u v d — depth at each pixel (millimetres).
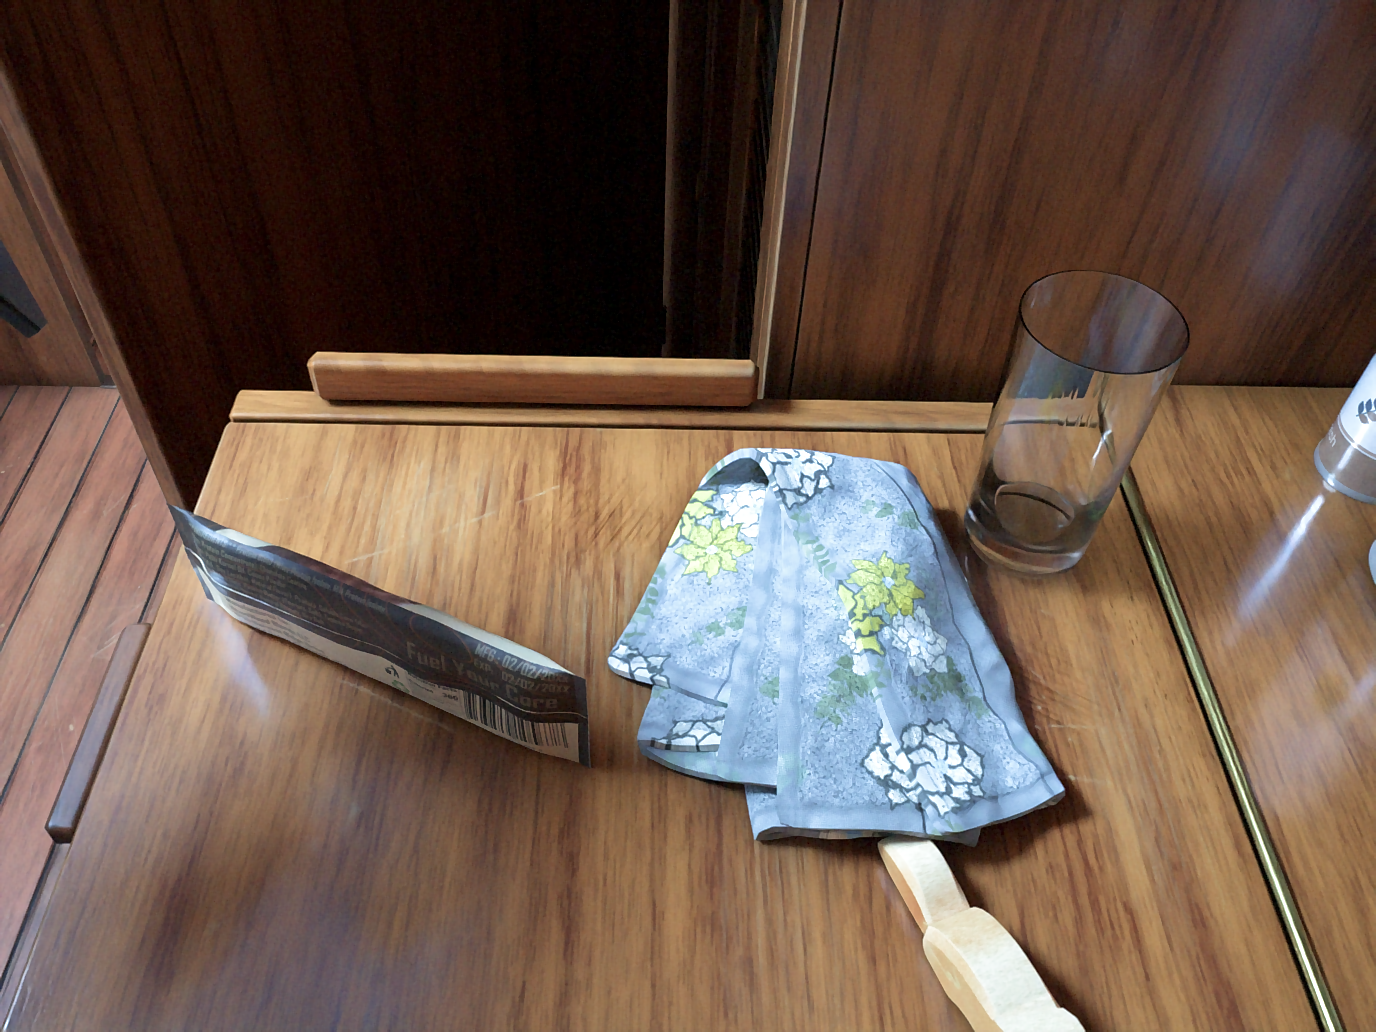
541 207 1120
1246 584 534
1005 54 492
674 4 1309
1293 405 618
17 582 1464
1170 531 554
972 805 432
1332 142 525
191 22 628
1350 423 560
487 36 929
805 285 579
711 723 460
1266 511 565
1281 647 510
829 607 472
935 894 413
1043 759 452
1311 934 423
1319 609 525
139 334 659
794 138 519
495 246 1051
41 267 1558
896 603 470
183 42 627
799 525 501
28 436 1638
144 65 606
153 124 623
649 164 1371
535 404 599
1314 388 628
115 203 614
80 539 1515
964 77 499
